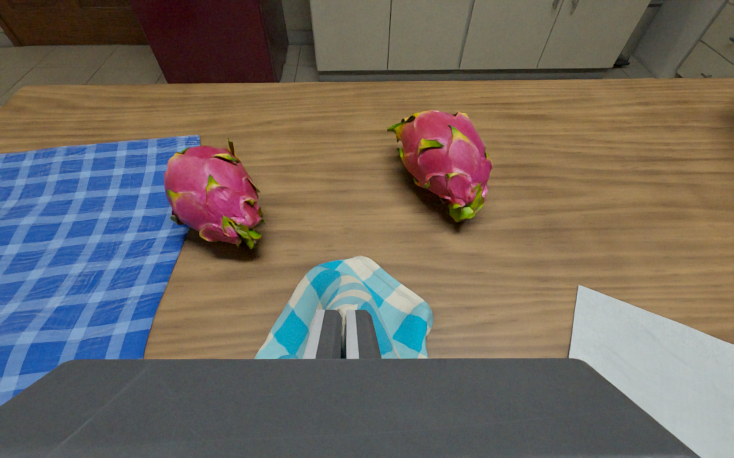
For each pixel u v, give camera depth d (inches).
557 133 16.91
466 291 11.64
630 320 10.99
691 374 10.00
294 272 12.05
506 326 10.90
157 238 12.84
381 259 12.40
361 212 13.75
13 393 9.57
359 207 13.91
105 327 10.75
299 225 13.33
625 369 10.05
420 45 73.87
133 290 11.53
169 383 2.09
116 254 12.42
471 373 2.28
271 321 10.96
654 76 83.59
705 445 8.93
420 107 18.19
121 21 87.28
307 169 15.24
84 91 18.94
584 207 13.97
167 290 11.60
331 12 68.33
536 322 10.99
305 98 18.64
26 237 12.68
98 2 83.99
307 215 13.63
